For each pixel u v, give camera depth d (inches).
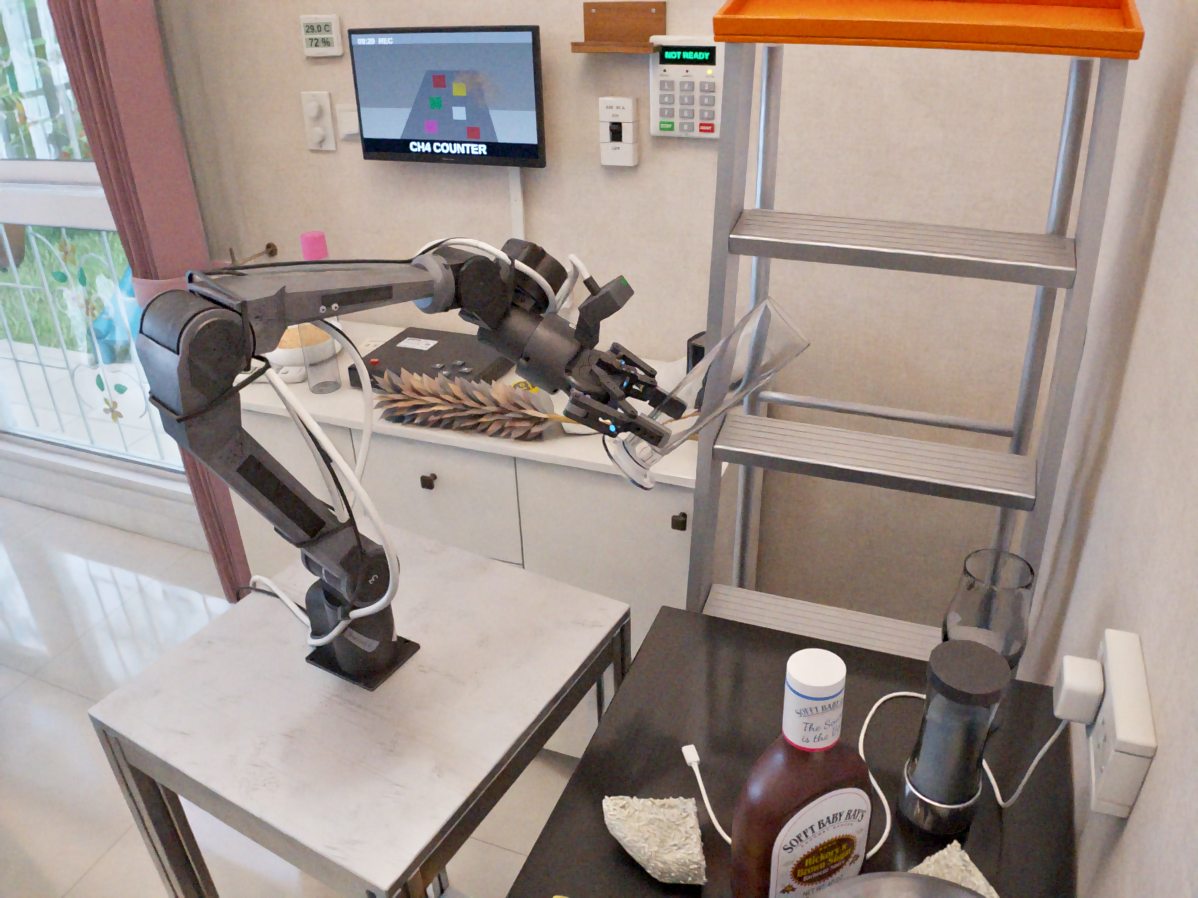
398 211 75.00
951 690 27.34
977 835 30.50
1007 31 30.89
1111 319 40.68
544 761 76.86
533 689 35.74
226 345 27.00
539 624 39.21
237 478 29.36
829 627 45.86
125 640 91.19
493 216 72.05
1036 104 54.75
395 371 66.75
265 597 41.15
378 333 78.49
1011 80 54.66
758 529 75.32
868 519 72.20
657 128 63.22
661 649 39.51
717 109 61.14
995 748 33.91
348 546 32.98
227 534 89.26
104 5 66.01
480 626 39.17
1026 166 56.58
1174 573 24.74
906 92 57.22
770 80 38.46
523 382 65.78
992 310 61.45
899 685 37.12
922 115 57.50
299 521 31.71
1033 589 40.05
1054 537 47.82
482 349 69.98
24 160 93.12
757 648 39.40
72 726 80.47
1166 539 26.15
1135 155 39.76
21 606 96.17
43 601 96.95
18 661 88.25
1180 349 27.79
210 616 94.58
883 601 75.13
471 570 42.74
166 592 98.30
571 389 36.23
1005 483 39.15
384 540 28.35
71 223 89.44
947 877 27.10
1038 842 30.09
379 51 66.36
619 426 35.31
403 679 36.34
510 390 60.54
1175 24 33.97
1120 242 40.95
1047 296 38.87
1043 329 39.69
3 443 114.27
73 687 85.02
